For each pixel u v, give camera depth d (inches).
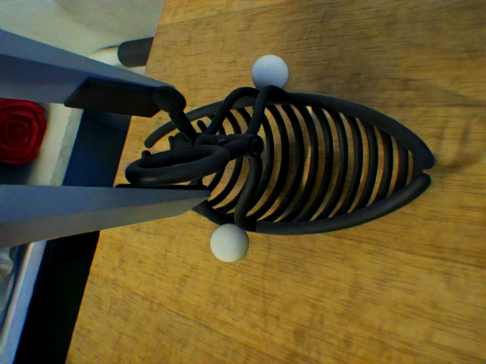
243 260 7.88
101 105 6.58
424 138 6.31
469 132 5.94
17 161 33.34
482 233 5.58
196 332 8.21
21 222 4.69
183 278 8.72
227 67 9.24
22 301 31.32
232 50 9.26
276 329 7.16
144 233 9.77
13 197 4.67
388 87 6.84
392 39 6.97
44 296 41.34
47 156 32.97
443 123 6.19
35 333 41.25
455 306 5.59
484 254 5.52
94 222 5.62
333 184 7.08
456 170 5.94
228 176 8.55
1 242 5.00
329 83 7.55
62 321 38.39
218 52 9.53
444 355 5.55
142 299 9.34
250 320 7.51
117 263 10.14
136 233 9.95
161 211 6.31
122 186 5.70
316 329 6.72
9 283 31.28
